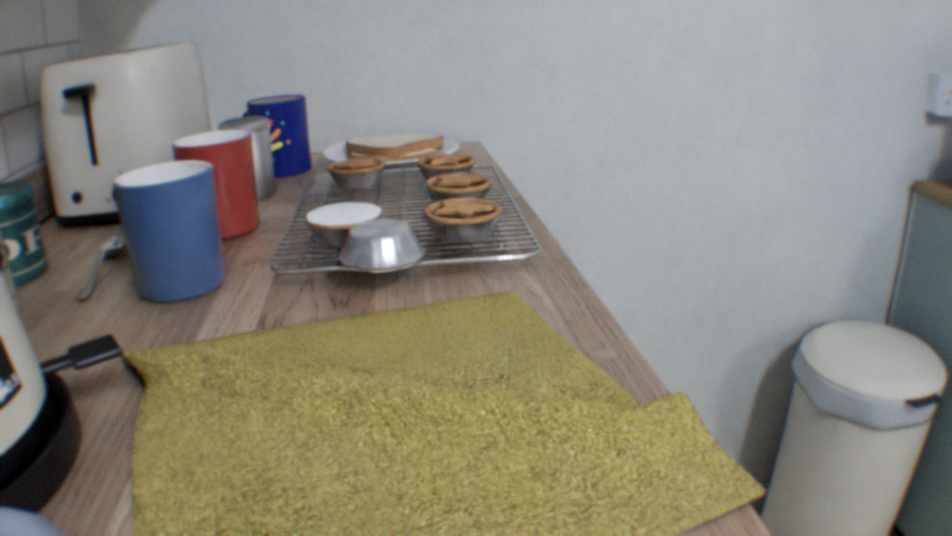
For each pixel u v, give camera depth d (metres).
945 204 1.082
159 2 0.882
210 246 0.494
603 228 1.122
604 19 0.990
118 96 0.637
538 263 0.543
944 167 1.182
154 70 0.661
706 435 0.305
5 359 0.262
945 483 1.094
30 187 0.526
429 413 0.323
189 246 0.476
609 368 0.385
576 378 0.370
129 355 0.367
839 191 1.164
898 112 1.121
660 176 1.102
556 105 1.032
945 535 1.082
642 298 1.185
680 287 1.188
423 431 0.320
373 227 0.503
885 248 1.231
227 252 0.589
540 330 0.426
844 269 1.232
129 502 0.275
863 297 1.267
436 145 0.904
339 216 0.531
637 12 0.993
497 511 0.272
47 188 0.754
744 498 0.269
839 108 1.101
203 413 0.341
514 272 0.527
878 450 1.013
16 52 0.684
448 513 0.271
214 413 0.341
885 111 1.116
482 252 0.570
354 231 0.496
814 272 1.223
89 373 0.384
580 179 1.084
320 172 0.868
